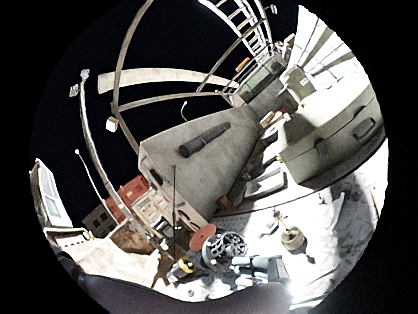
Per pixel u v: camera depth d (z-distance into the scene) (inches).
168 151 25.06
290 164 11.67
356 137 3.70
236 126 51.17
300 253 4.78
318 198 7.27
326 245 3.15
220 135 38.57
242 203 20.01
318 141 7.84
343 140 5.65
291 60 32.51
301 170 10.98
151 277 48.22
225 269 7.09
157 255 84.27
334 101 6.25
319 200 6.97
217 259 7.86
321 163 8.78
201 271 10.15
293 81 25.99
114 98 25.46
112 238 85.86
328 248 2.76
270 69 59.93
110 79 19.37
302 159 10.37
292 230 6.26
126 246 90.45
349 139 4.90
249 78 74.02
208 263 7.54
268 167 23.88
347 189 4.29
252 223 13.37
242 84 83.80
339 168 6.64
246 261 3.53
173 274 9.89
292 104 40.48
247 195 19.99
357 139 3.55
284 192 13.39
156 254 87.61
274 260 2.32
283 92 40.53
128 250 86.46
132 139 30.79
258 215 13.89
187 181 24.48
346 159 5.93
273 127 38.82
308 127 9.46
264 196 16.59
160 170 22.05
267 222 10.06
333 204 4.95
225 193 29.01
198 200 23.82
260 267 2.85
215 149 34.66
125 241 95.19
